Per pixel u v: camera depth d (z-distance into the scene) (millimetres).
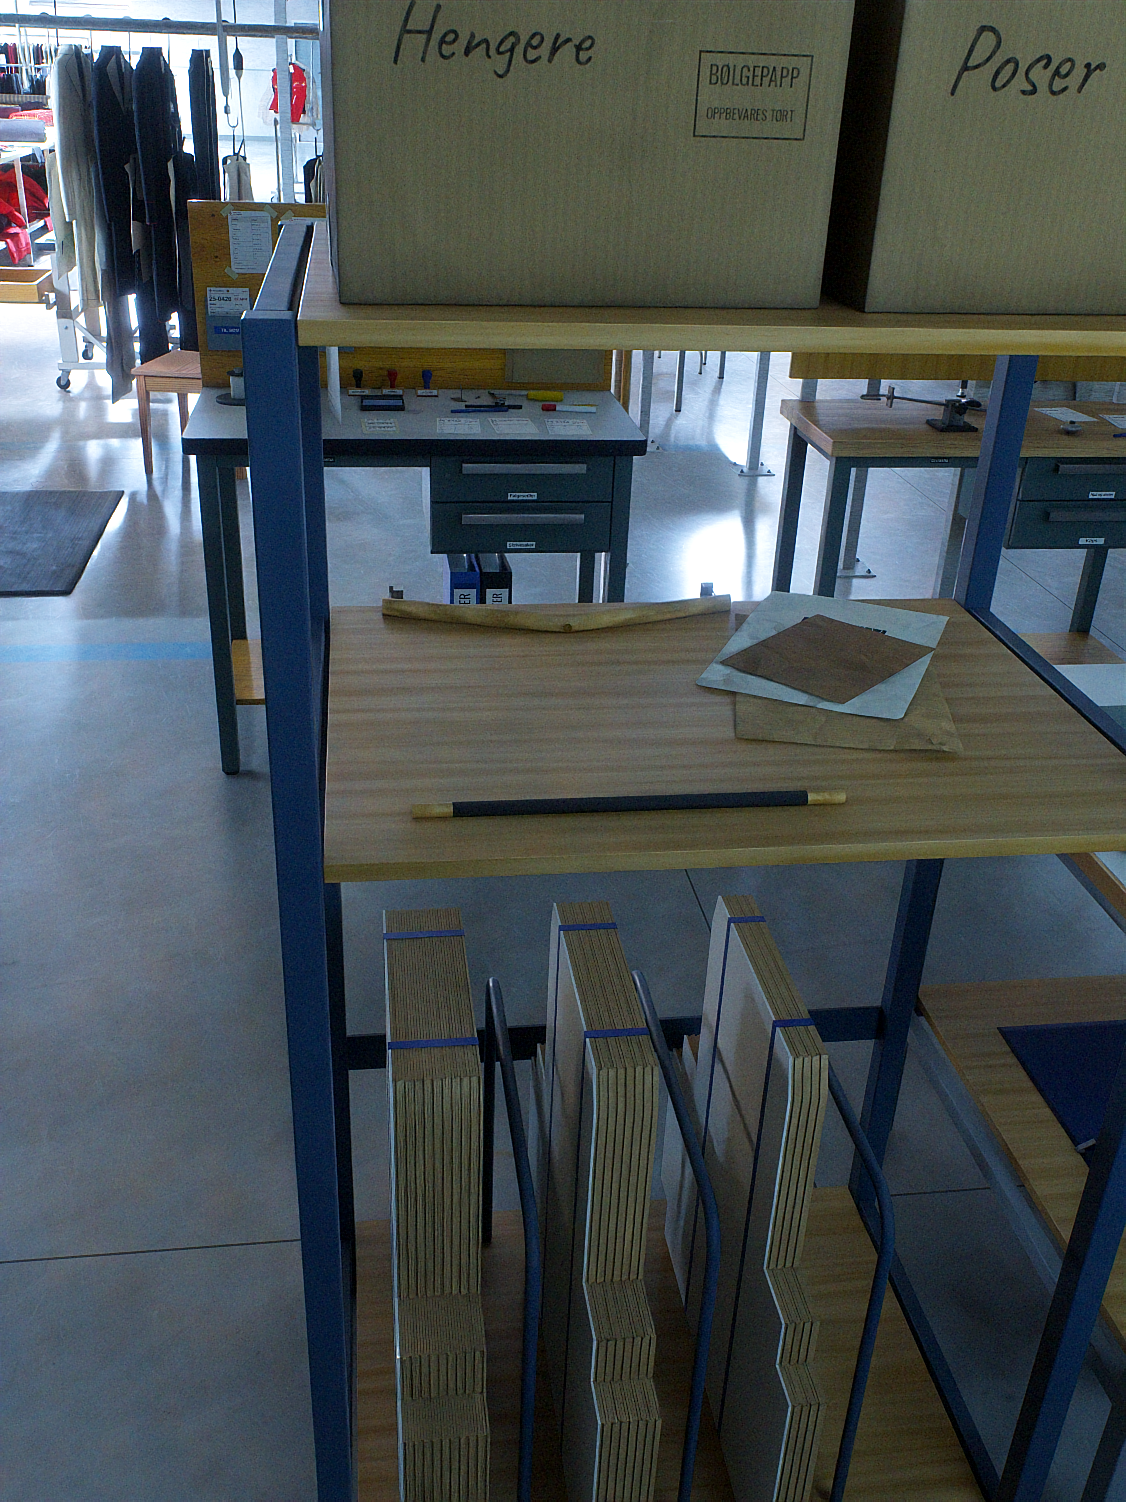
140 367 5904
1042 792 1278
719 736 1358
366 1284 1987
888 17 965
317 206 3464
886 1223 1486
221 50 3688
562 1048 1634
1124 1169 1408
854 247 1042
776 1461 1522
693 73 948
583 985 1530
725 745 1341
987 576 1698
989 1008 2303
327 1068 1211
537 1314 1466
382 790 1234
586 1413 1523
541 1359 1884
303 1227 1293
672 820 1205
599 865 1154
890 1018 2006
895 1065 2050
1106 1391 1690
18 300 7043
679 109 957
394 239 964
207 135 6253
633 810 1214
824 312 1029
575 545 3440
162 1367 1989
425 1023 1466
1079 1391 2011
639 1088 1415
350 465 3277
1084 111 990
